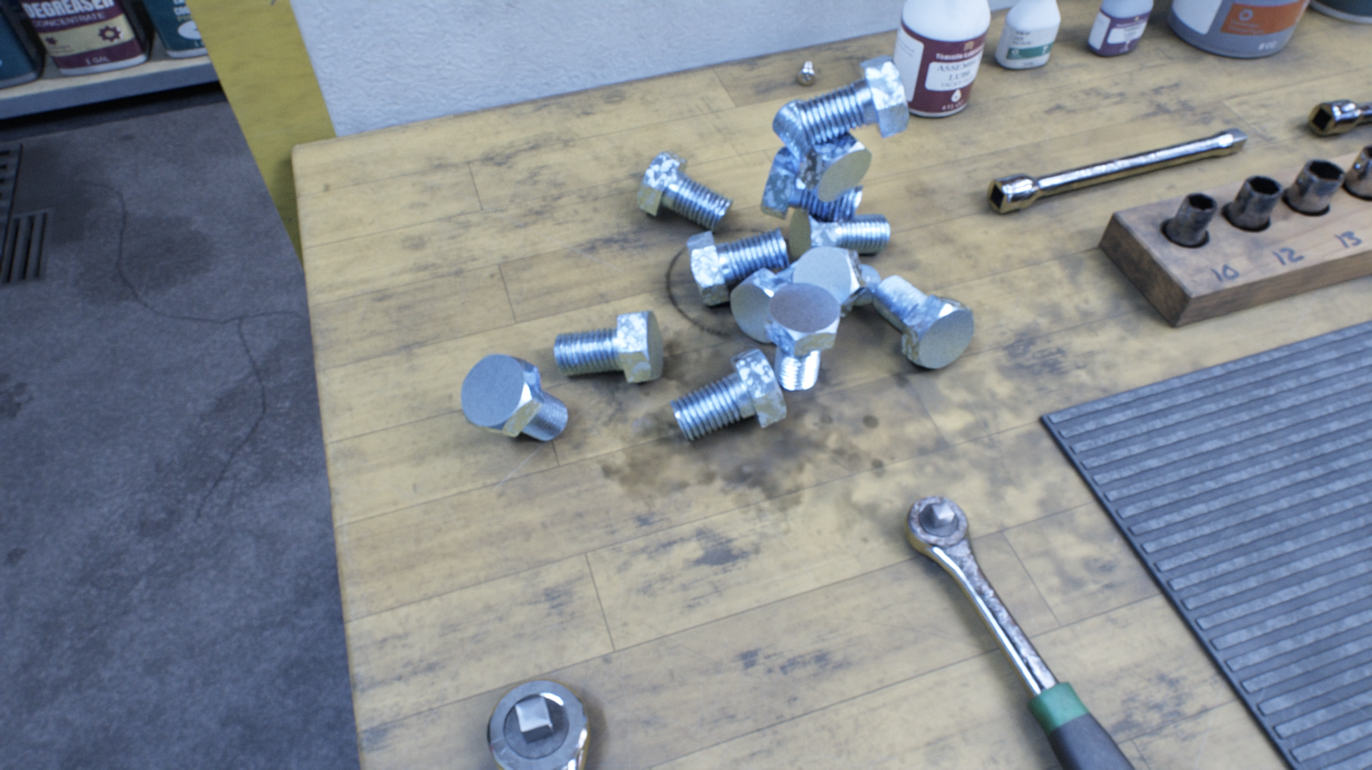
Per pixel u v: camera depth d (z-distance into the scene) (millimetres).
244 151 1980
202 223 1838
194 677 1263
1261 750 312
